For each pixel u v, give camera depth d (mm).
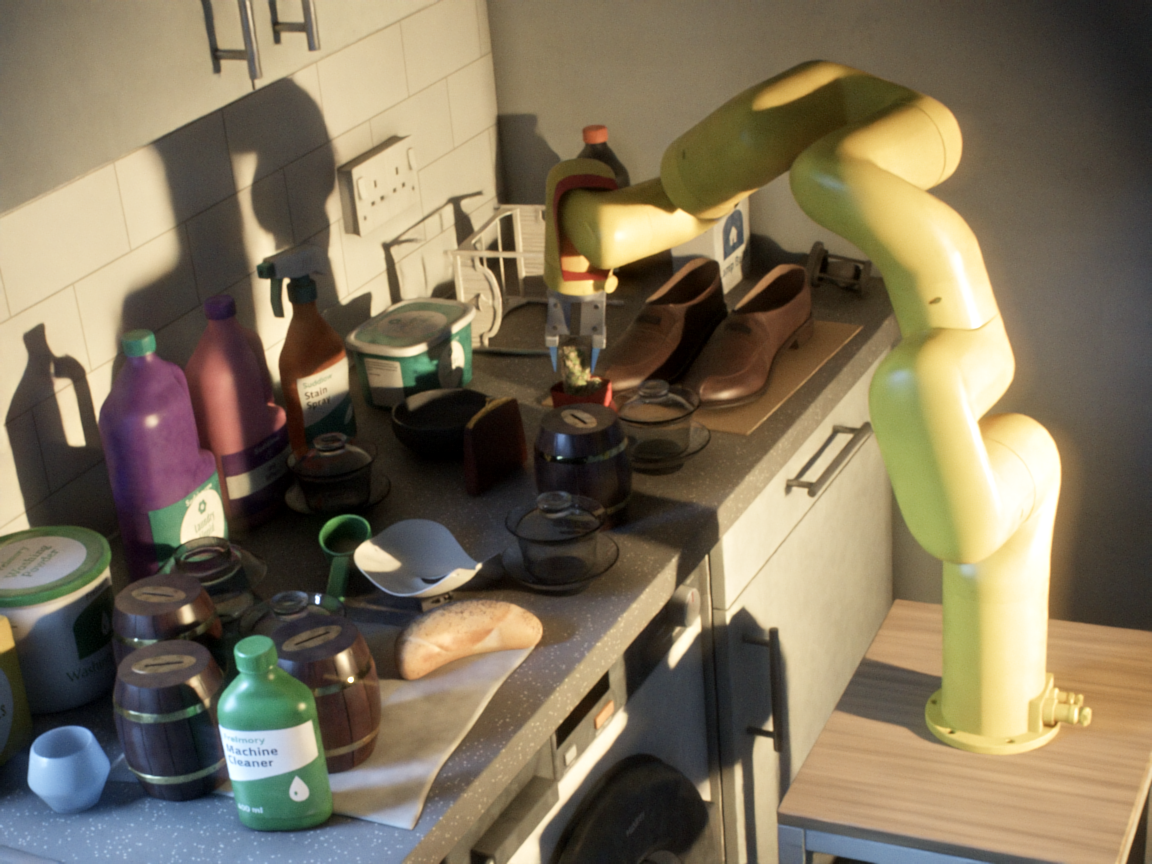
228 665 1908
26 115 1513
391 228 2604
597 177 2080
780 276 2472
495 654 1869
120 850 1657
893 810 1806
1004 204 2501
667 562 1994
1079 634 2036
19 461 2043
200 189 2239
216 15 1698
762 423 2262
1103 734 1875
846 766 1876
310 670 1668
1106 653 1999
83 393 2115
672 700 2240
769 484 2325
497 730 1754
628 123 2712
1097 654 1999
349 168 2469
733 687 2319
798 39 2536
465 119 2729
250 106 2298
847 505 2591
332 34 1853
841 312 2534
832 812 1814
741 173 1835
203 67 1692
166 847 1653
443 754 1727
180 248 2223
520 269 2673
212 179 2256
